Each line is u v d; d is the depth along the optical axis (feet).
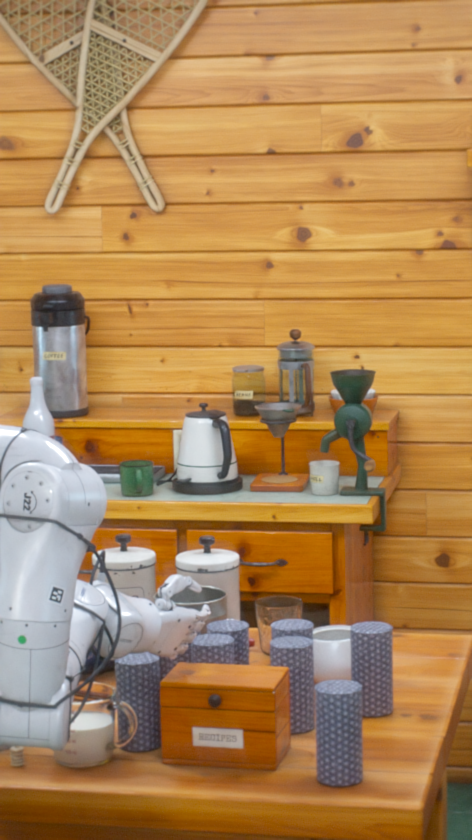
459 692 10.314
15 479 7.533
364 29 16.415
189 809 8.801
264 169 16.791
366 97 16.506
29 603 7.429
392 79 16.436
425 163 16.495
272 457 16.483
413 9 16.303
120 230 17.148
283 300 16.956
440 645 11.140
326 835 8.684
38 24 16.995
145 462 15.896
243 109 16.742
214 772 9.089
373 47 16.424
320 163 16.682
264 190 16.821
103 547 15.702
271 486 15.760
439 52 16.319
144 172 16.928
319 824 8.682
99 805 8.890
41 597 7.435
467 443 16.835
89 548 7.648
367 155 16.587
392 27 16.364
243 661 9.938
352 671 9.884
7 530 7.528
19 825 9.122
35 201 17.266
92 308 17.320
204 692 9.105
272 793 8.789
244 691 9.058
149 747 9.403
